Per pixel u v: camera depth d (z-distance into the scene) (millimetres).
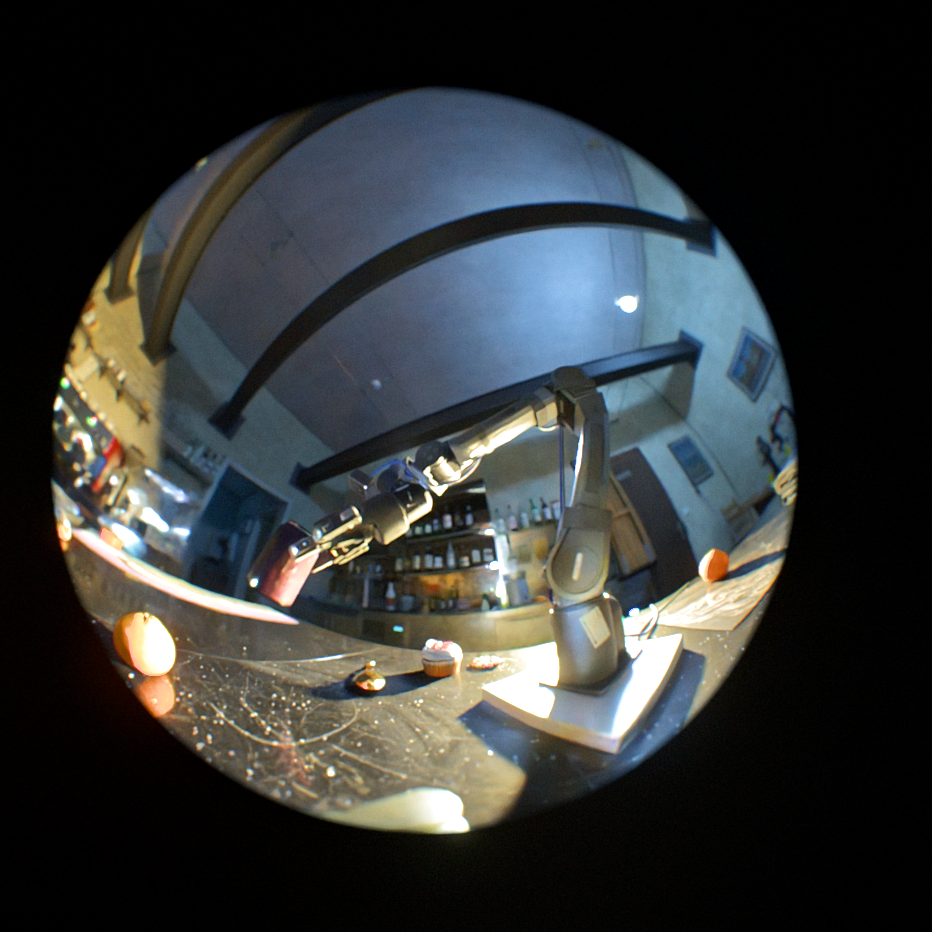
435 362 2262
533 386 1526
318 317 975
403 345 2080
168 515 816
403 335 1983
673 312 745
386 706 101
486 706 94
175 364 962
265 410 2258
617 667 60
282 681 99
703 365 640
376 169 500
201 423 1333
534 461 2203
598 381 1300
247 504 3427
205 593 291
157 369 745
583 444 206
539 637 791
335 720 64
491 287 1525
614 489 1008
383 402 2713
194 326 1110
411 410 2840
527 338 1946
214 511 3036
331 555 268
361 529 251
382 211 893
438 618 1132
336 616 1441
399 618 1232
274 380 2243
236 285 1103
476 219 549
